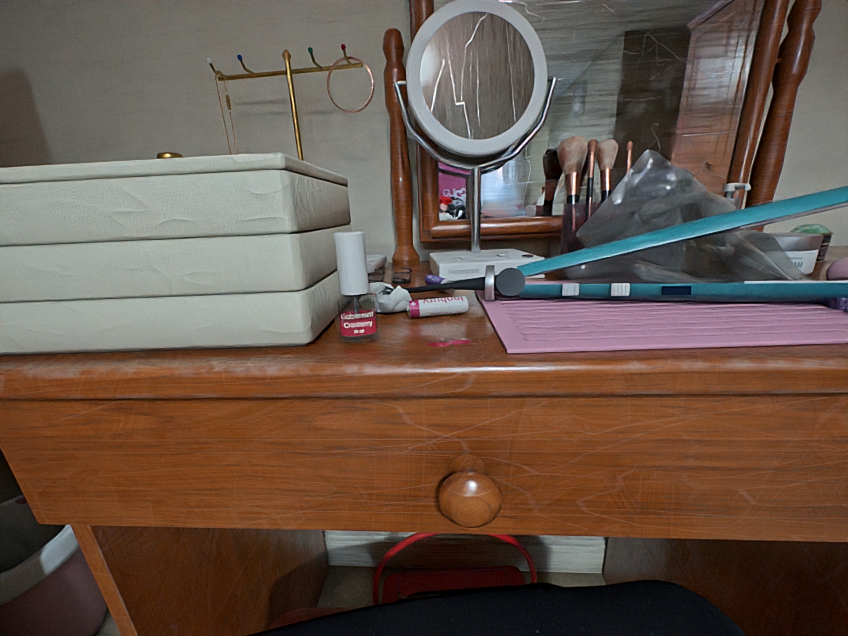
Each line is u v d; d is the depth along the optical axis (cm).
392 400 22.2
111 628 77.4
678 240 27.2
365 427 22.9
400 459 23.6
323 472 24.3
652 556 62.1
